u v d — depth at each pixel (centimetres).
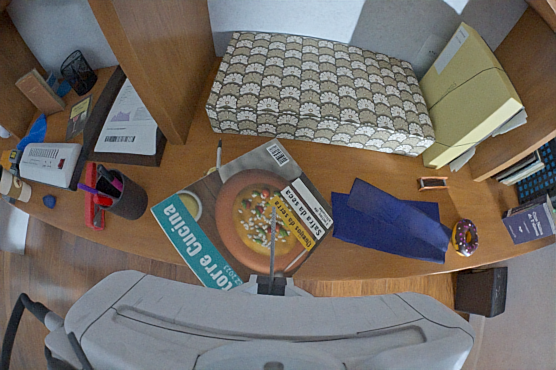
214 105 40.4
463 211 48.0
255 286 14.4
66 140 44.2
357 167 49.1
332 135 46.6
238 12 44.4
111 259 98.7
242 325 8.3
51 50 39.2
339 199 45.9
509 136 36.9
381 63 49.8
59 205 38.6
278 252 34.1
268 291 14.7
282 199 39.1
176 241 27.1
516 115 26.8
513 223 44.1
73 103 49.7
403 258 42.8
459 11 31.8
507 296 74.8
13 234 72.9
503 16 25.5
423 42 45.0
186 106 44.7
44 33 30.9
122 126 46.9
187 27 35.3
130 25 19.1
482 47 26.7
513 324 60.8
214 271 27.9
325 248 42.5
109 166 43.9
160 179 44.2
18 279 72.8
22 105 38.6
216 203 32.6
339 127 43.6
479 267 107.0
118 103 49.3
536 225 35.2
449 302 105.3
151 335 6.4
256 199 36.5
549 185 36.5
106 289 7.9
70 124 45.9
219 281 27.6
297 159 48.5
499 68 25.1
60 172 35.3
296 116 41.5
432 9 34.7
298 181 42.8
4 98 27.2
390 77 48.2
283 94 42.5
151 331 6.6
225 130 47.6
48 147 36.9
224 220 32.1
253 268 30.9
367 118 42.5
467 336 5.3
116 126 46.8
